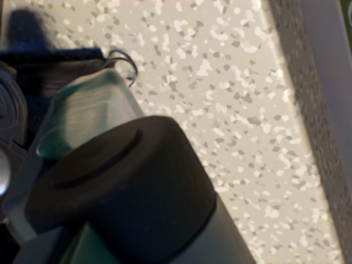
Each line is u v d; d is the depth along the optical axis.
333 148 0.200
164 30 0.172
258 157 0.187
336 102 0.285
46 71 0.191
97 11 0.179
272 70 0.164
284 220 0.200
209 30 0.165
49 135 0.059
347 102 0.306
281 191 0.192
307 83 0.179
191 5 0.162
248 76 0.169
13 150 0.191
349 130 0.305
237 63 0.168
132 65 0.185
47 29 0.194
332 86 0.280
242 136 0.184
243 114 0.179
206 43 0.168
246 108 0.177
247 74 0.168
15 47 0.208
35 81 0.194
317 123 0.185
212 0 0.158
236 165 0.194
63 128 0.059
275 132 0.177
